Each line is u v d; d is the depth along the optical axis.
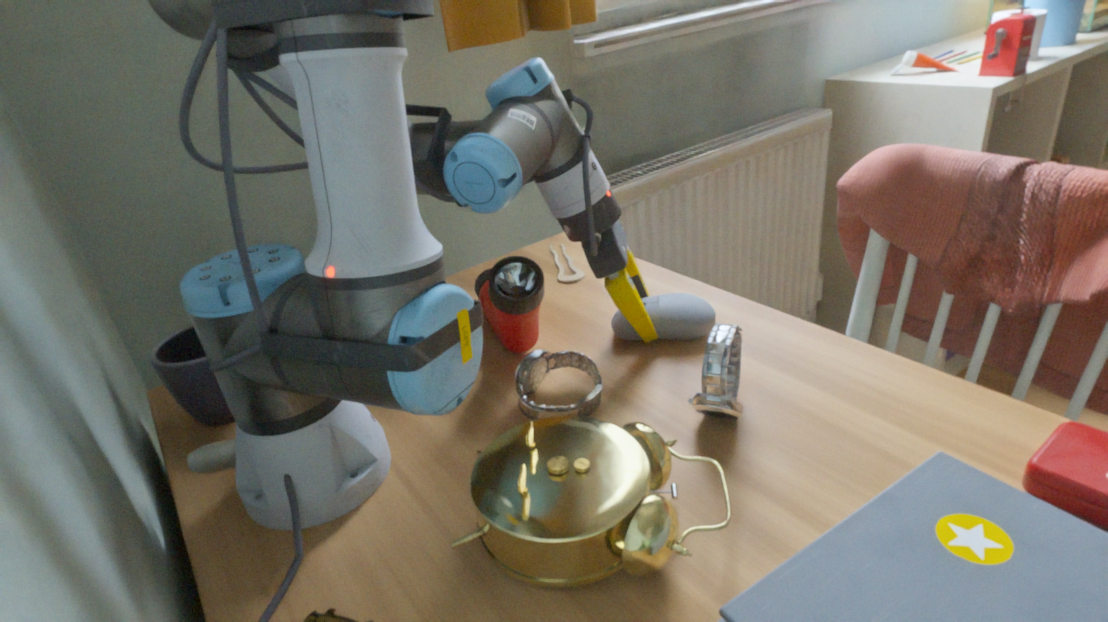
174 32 0.869
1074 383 0.819
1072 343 0.806
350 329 0.410
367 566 0.482
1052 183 0.730
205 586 0.485
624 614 0.418
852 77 1.613
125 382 0.768
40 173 0.839
